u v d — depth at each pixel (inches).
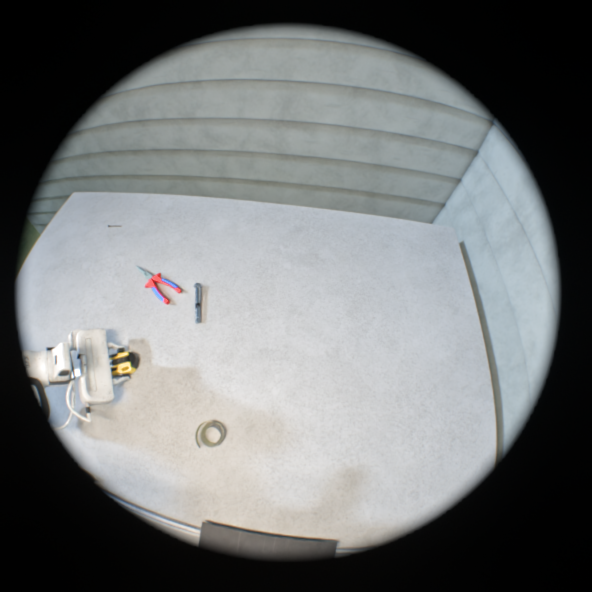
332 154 39.83
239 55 27.97
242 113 35.42
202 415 22.15
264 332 26.52
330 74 29.09
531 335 22.66
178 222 34.92
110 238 33.35
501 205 29.43
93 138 40.20
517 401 22.81
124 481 18.63
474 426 21.52
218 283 29.64
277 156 41.83
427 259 32.15
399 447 20.87
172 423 21.65
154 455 20.11
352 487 19.24
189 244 32.76
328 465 20.19
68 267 30.67
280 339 26.14
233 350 25.44
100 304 27.85
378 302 28.65
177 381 23.67
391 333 26.67
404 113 32.07
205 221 35.03
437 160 37.40
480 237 33.94
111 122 37.20
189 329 26.54
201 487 19.00
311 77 29.76
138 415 21.83
